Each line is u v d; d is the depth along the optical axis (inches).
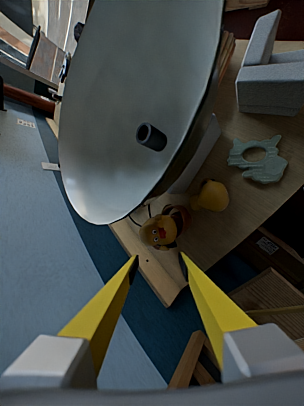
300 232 29.36
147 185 9.01
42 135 30.00
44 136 30.12
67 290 8.96
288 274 22.80
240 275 22.64
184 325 10.95
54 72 70.14
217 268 21.08
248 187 8.94
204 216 11.23
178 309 12.06
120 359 7.11
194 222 11.88
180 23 4.23
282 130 7.34
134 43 6.12
